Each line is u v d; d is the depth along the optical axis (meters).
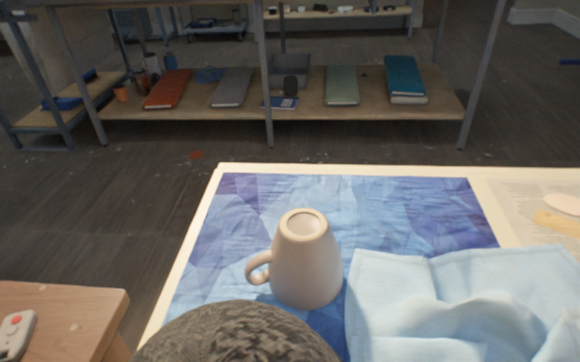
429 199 0.480
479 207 0.462
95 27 2.604
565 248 0.402
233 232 0.454
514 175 0.511
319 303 0.356
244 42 3.960
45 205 1.900
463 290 0.363
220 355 0.164
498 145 2.083
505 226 0.435
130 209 1.833
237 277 0.398
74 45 2.399
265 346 0.187
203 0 1.748
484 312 0.316
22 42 1.932
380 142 2.186
